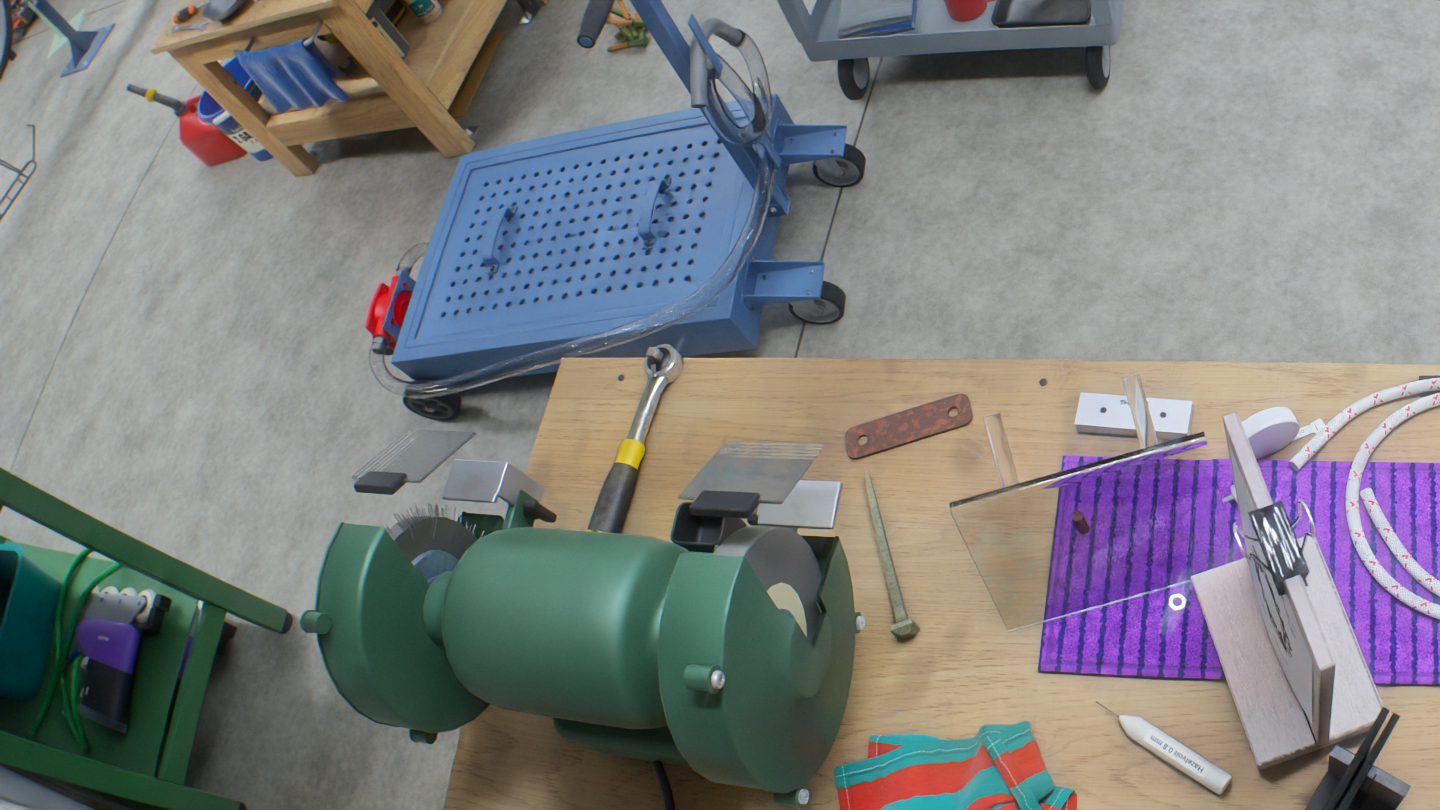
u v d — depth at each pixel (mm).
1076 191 2110
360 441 1967
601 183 1988
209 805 1511
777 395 905
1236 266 2009
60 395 2118
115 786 1299
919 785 733
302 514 1896
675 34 1546
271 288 2193
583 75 2395
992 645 798
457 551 693
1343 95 2181
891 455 873
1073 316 1982
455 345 1833
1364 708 737
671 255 1890
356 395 2022
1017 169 2145
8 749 1086
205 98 2251
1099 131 2175
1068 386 892
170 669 1515
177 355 2130
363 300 2141
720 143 2006
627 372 926
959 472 863
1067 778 751
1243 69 2228
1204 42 2270
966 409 884
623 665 595
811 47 2087
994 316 1992
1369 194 2065
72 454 2022
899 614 799
